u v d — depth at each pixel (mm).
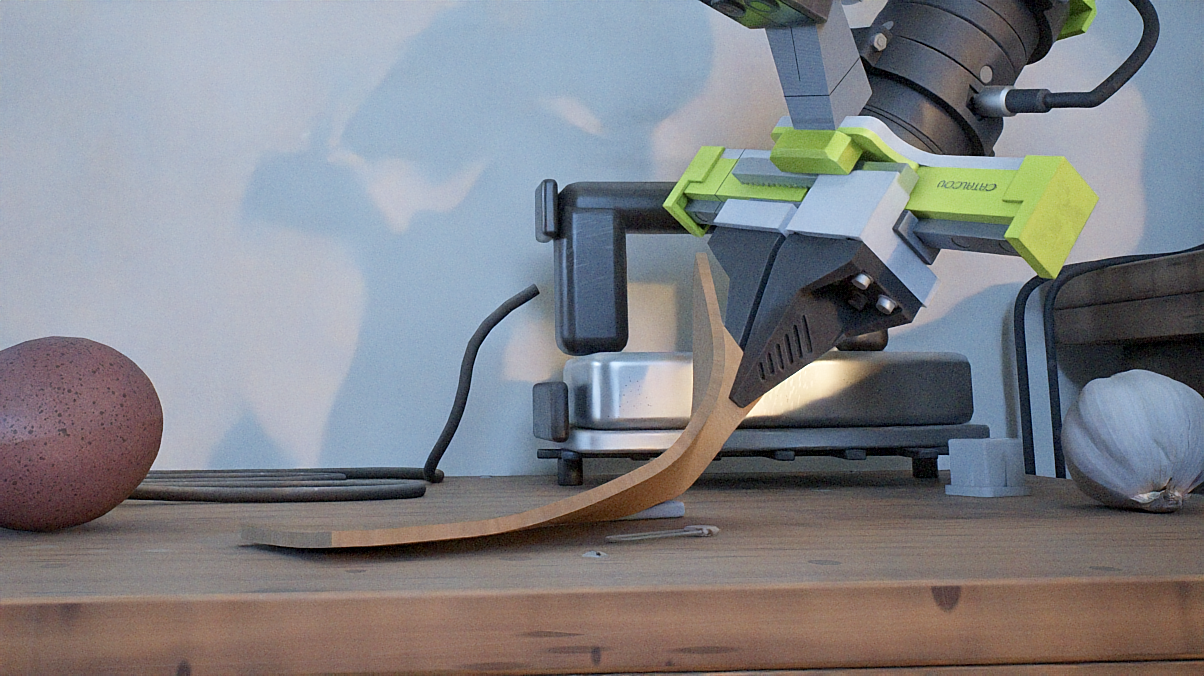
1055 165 464
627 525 463
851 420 649
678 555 375
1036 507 520
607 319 675
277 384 776
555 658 313
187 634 309
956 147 533
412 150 805
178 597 310
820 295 515
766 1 508
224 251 787
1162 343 762
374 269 791
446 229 798
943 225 493
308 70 810
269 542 391
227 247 788
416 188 801
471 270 795
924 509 516
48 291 777
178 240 787
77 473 443
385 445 774
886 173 507
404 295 790
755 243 539
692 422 431
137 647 307
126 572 350
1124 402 494
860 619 319
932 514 494
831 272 499
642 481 411
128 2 809
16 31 802
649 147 815
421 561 367
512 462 777
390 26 818
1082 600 324
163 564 366
